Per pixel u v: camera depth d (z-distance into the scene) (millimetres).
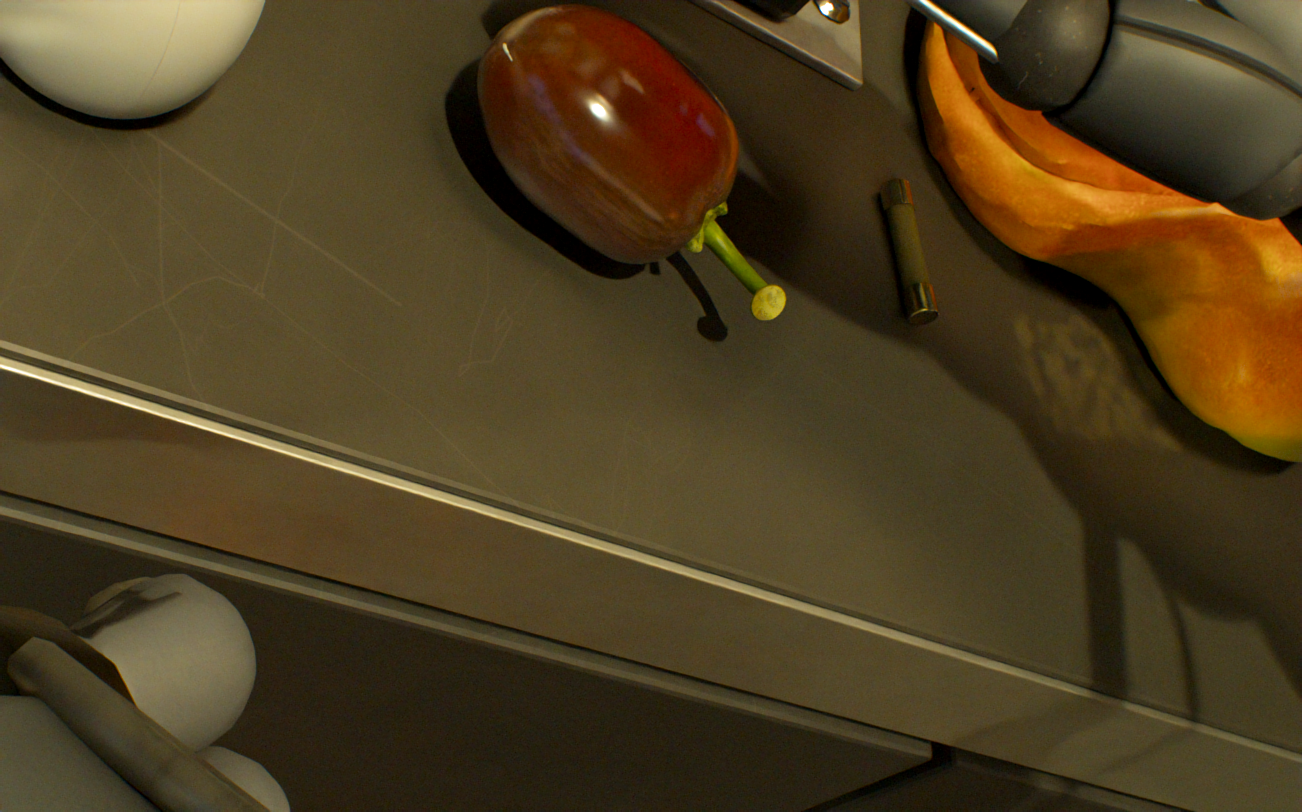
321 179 262
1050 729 330
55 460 241
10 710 57
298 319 248
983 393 335
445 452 253
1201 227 346
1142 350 376
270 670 304
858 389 314
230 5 227
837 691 314
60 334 225
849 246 331
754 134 330
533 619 287
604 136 260
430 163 277
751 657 300
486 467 256
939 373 330
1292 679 352
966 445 325
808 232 326
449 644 292
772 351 305
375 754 343
